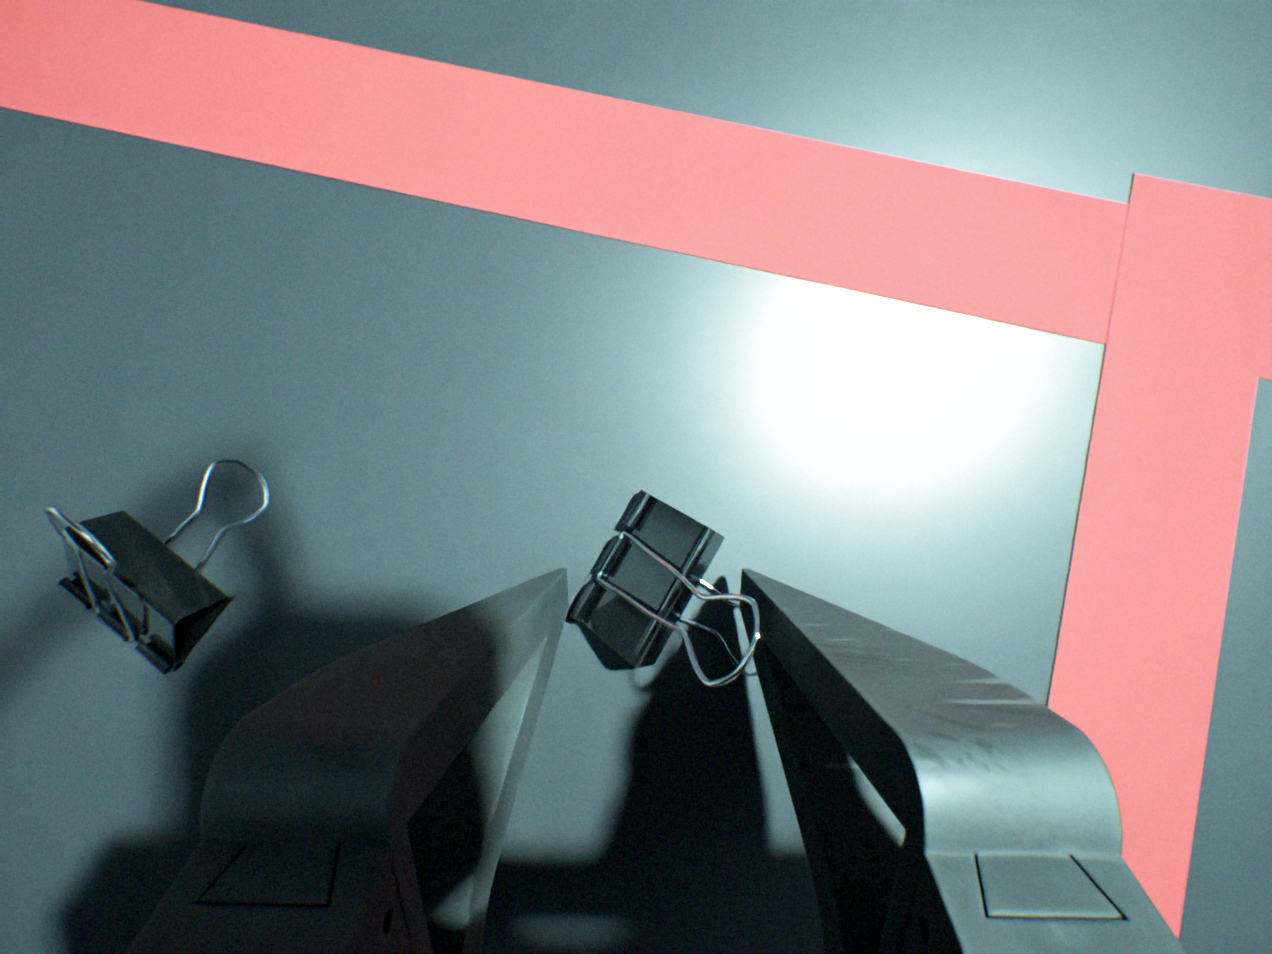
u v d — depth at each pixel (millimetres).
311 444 156
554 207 159
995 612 148
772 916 144
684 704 148
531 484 154
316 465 155
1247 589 147
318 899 61
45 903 148
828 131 159
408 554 153
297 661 151
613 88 162
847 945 88
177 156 163
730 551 151
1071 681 146
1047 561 149
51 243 162
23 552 155
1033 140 158
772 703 120
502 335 157
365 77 164
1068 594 148
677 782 147
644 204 159
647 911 145
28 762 151
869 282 156
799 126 160
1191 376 152
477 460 155
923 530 150
